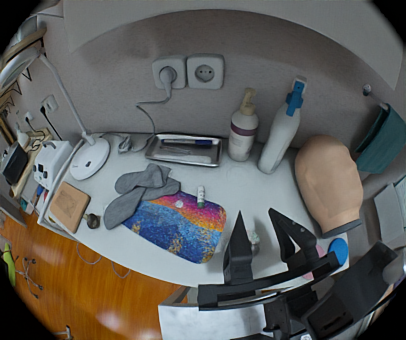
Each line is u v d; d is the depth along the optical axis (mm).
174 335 179
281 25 168
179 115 397
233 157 364
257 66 257
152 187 307
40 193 363
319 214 220
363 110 234
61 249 746
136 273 786
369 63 66
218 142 402
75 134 520
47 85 277
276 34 188
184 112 387
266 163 319
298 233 118
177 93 341
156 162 372
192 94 339
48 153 384
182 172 352
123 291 665
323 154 229
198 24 199
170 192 303
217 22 192
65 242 811
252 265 215
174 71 261
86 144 401
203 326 207
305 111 314
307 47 186
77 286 557
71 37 89
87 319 338
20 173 312
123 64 274
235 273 94
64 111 401
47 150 398
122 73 295
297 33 170
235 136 312
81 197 282
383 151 214
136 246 236
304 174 266
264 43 211
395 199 192
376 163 262
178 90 334
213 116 385
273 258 219
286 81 267
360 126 278
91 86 320
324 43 160
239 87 307
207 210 287
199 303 73
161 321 210
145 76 305
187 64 247
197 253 232
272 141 272
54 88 299
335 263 80
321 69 213
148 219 273
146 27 201
